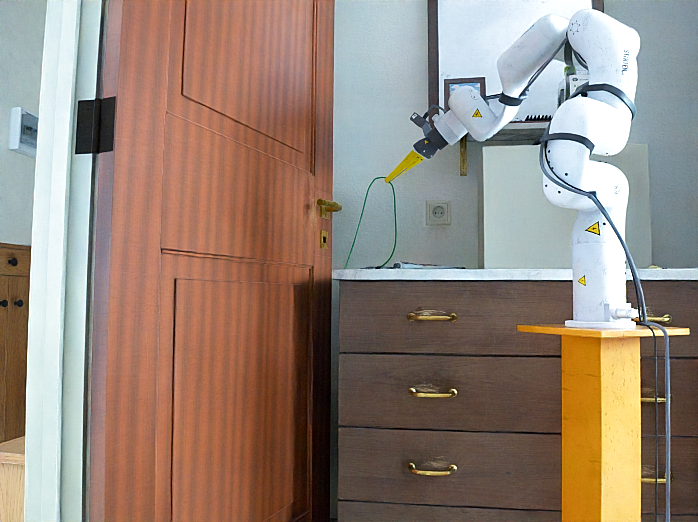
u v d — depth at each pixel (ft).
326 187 5.166
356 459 4.362
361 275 4.419
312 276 4.906
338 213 6.079
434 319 4.203
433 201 5.906
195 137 3.486
